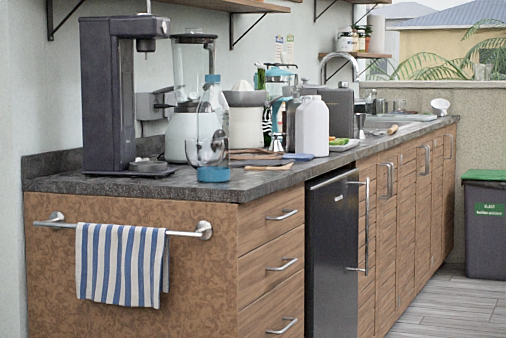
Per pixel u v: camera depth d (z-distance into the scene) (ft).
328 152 9.148
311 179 8.915
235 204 6.691
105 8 8.547
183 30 10.175
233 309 6.801
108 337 7.251
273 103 10.766
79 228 6.929
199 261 6.861
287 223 7.816
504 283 15.886
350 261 9.685
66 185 7.227
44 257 7.392
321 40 15.277
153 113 9.218
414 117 15.261
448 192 16.574
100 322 7.263
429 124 14.301
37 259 7.421
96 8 8.394
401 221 12.546
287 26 13.575
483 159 17.123
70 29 7.995
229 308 6.813
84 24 7.339
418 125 14.063
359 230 10.328
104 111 7.391
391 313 12.222
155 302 6.740
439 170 15.572
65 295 7.359
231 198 6.696
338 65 16.348
